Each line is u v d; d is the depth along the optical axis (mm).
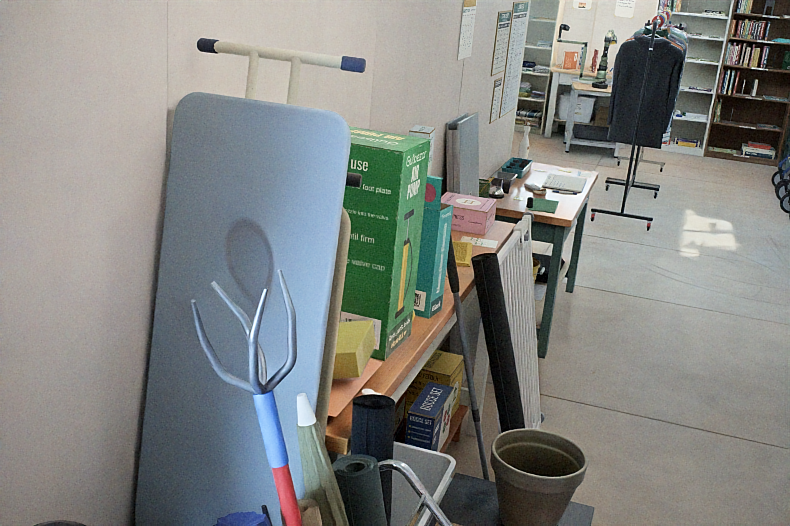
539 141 10231
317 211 1673
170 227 1759
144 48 1621
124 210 1653
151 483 1839
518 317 3397
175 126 1731
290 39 2202
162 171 1753
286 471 1300
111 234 1627
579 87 9609
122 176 1627
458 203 3368
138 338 1780
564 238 4372
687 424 3987
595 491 3404
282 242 1699
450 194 3487
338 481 1611
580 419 3943
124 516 1853
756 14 9742
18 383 1454
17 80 1327
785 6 9816
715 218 7565
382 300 2170
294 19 2203
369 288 2173
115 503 1809
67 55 1423
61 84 1422
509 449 2427
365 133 2211
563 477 2224
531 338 3673
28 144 1374
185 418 1800
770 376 4564
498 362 2891
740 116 10269
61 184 1467
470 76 4114
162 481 1832
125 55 1570
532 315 3701
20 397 1465
